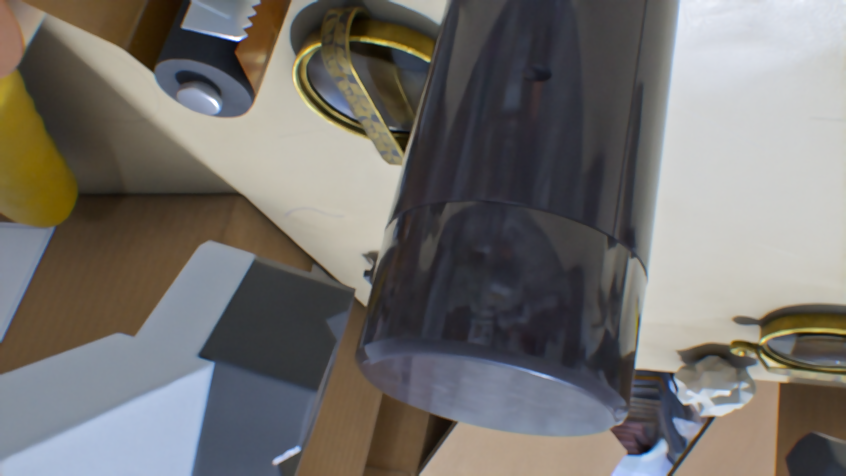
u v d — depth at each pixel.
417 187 0.153
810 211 0.362
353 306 0.576
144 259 0.469
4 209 0.434
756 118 0.314
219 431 0.069
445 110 0.158
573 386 0.136
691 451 0.609
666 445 1.135
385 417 0.694
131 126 0.425
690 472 0.634
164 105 0.399
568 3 0.160
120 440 0.061
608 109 0.153
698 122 0.323
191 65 0.260
